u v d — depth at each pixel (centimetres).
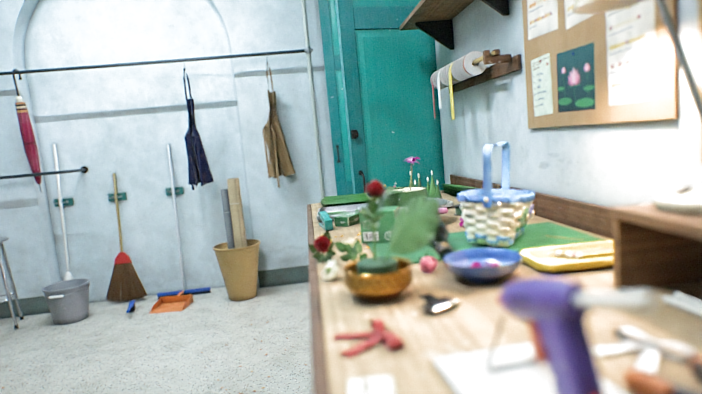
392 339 65.9
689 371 54.1
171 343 309.0
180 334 323.0
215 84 407.9
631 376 50.5
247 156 400.6
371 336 71.2
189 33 401.9
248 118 397.6
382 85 239.6
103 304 408.1
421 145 248.9
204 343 303.8
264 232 408.4
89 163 405.6
